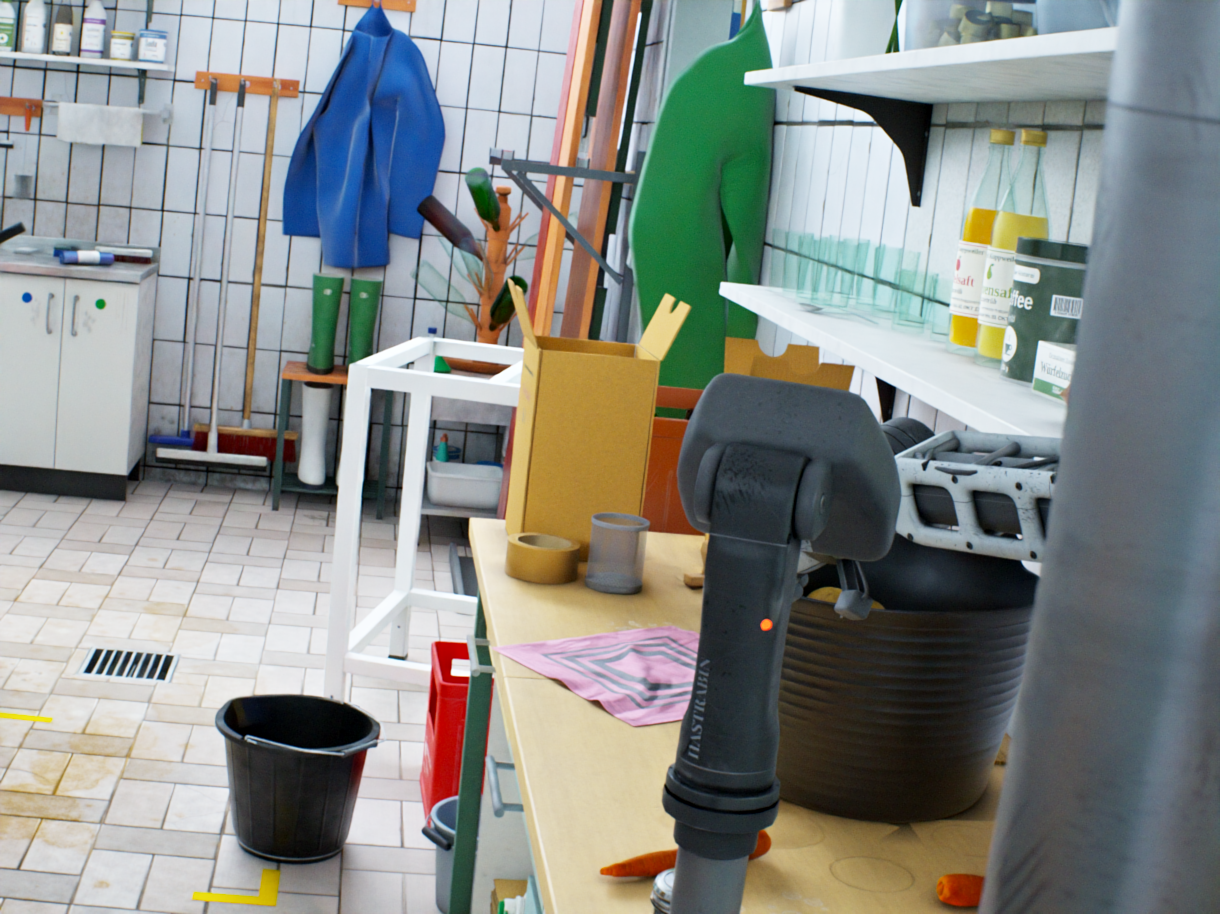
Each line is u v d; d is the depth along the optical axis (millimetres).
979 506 1131
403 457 6596
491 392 3834
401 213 6324
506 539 2583
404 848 3419
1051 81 1657
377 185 6277
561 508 2480
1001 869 253
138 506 6015
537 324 5243
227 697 4171
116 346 5897
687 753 722
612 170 5068
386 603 4470
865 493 734
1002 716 1616
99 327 5876
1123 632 234
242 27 6216
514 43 6365
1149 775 235
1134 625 233
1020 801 249
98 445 5951
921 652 1529
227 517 6017
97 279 5863
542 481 2468
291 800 3215
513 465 2614
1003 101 2131
